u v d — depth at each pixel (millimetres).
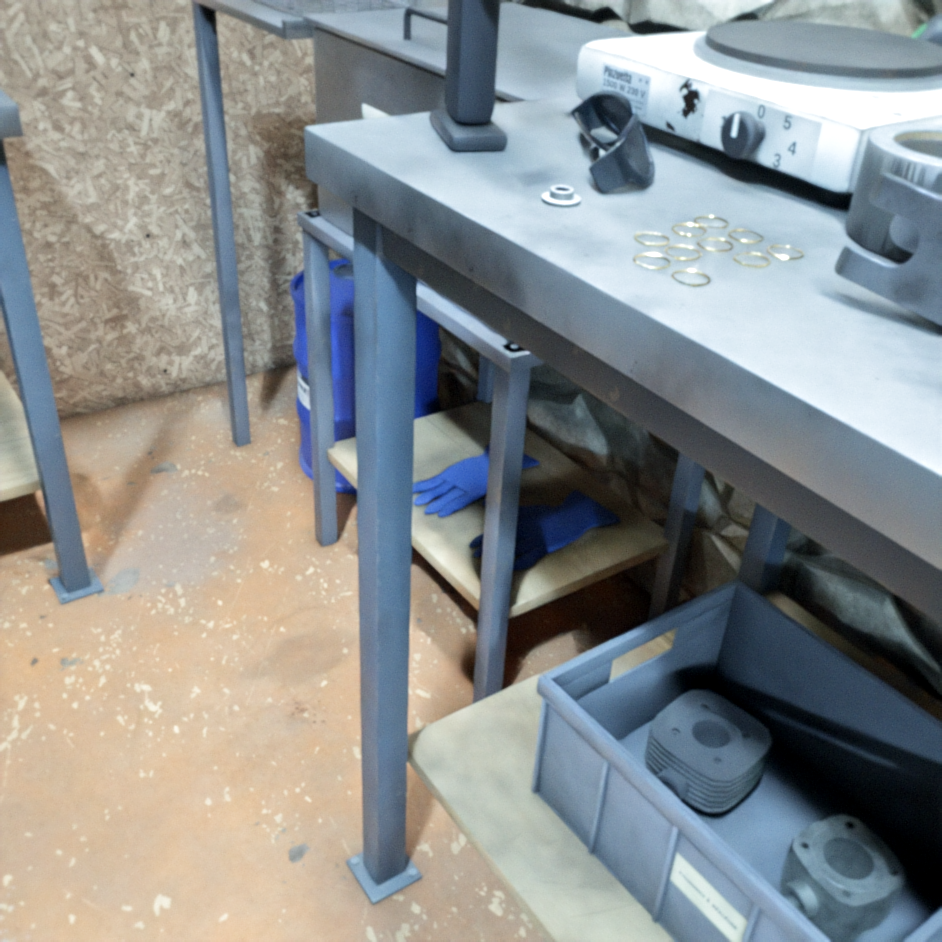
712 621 1189
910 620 1298
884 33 812
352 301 1834
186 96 1953
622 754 958
